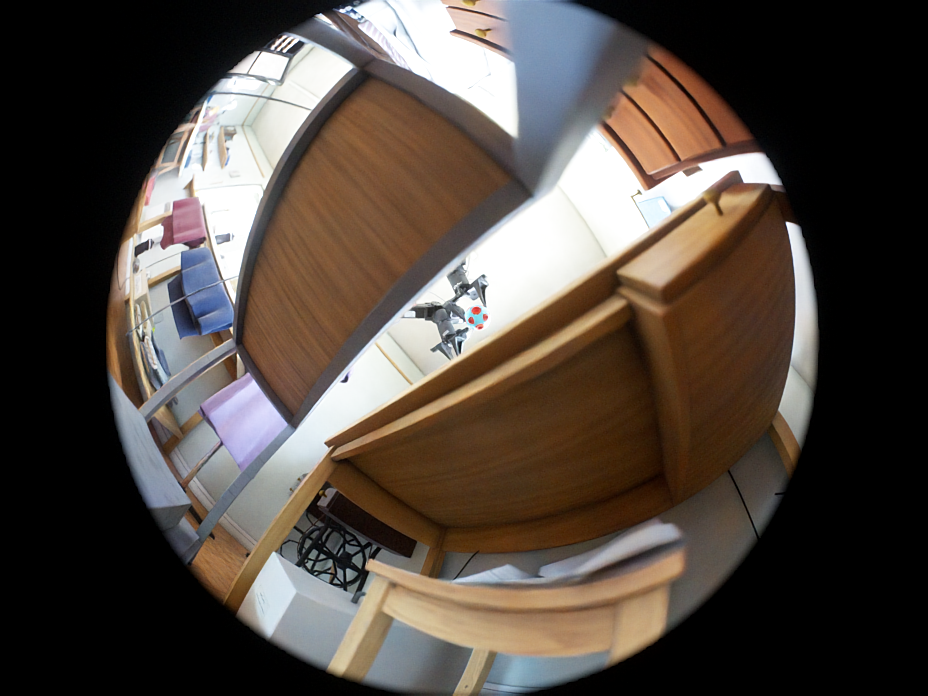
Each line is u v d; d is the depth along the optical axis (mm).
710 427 144
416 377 2548
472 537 543
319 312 334
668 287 121
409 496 563
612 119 163
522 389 307
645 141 145
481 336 2292
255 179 1526
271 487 806
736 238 70
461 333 749
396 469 496
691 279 110
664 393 189
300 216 265
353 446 438
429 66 287
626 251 199
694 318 115
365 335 289
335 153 211
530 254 1843
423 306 829
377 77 131
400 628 127
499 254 1910
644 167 196
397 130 188
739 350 101
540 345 258
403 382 2338
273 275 330
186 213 334
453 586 108
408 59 231
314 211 257
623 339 241
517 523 506
